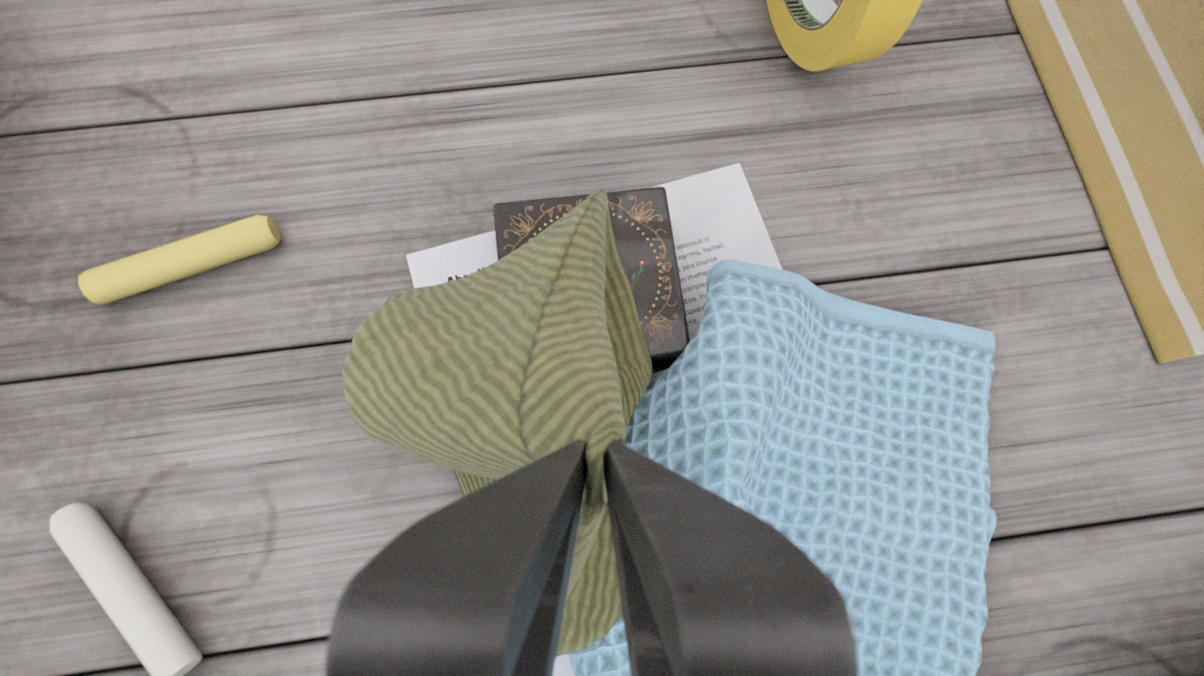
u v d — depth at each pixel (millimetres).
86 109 305
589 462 132
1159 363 286
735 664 67
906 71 321
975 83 320
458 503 96
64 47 313
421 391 170
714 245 296
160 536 260
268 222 281
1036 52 324
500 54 318
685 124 311
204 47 315
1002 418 280
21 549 257
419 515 264
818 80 319
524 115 310
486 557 78
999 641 258
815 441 258
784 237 298
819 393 266
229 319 282
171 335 280
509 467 163
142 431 270
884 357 279
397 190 299
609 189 302
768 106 314
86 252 288
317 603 255
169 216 293
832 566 245
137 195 295
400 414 174
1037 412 281
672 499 100
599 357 164
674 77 317
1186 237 300
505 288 197
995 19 330
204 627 252
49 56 312
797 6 306
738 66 320
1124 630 260
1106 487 274
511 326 176
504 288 198
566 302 179
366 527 262
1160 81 320
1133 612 262
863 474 256
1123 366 287
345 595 69
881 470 259
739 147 309
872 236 299
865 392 274
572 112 311
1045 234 301
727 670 67
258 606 254
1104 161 309
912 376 277
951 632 243
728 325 233
